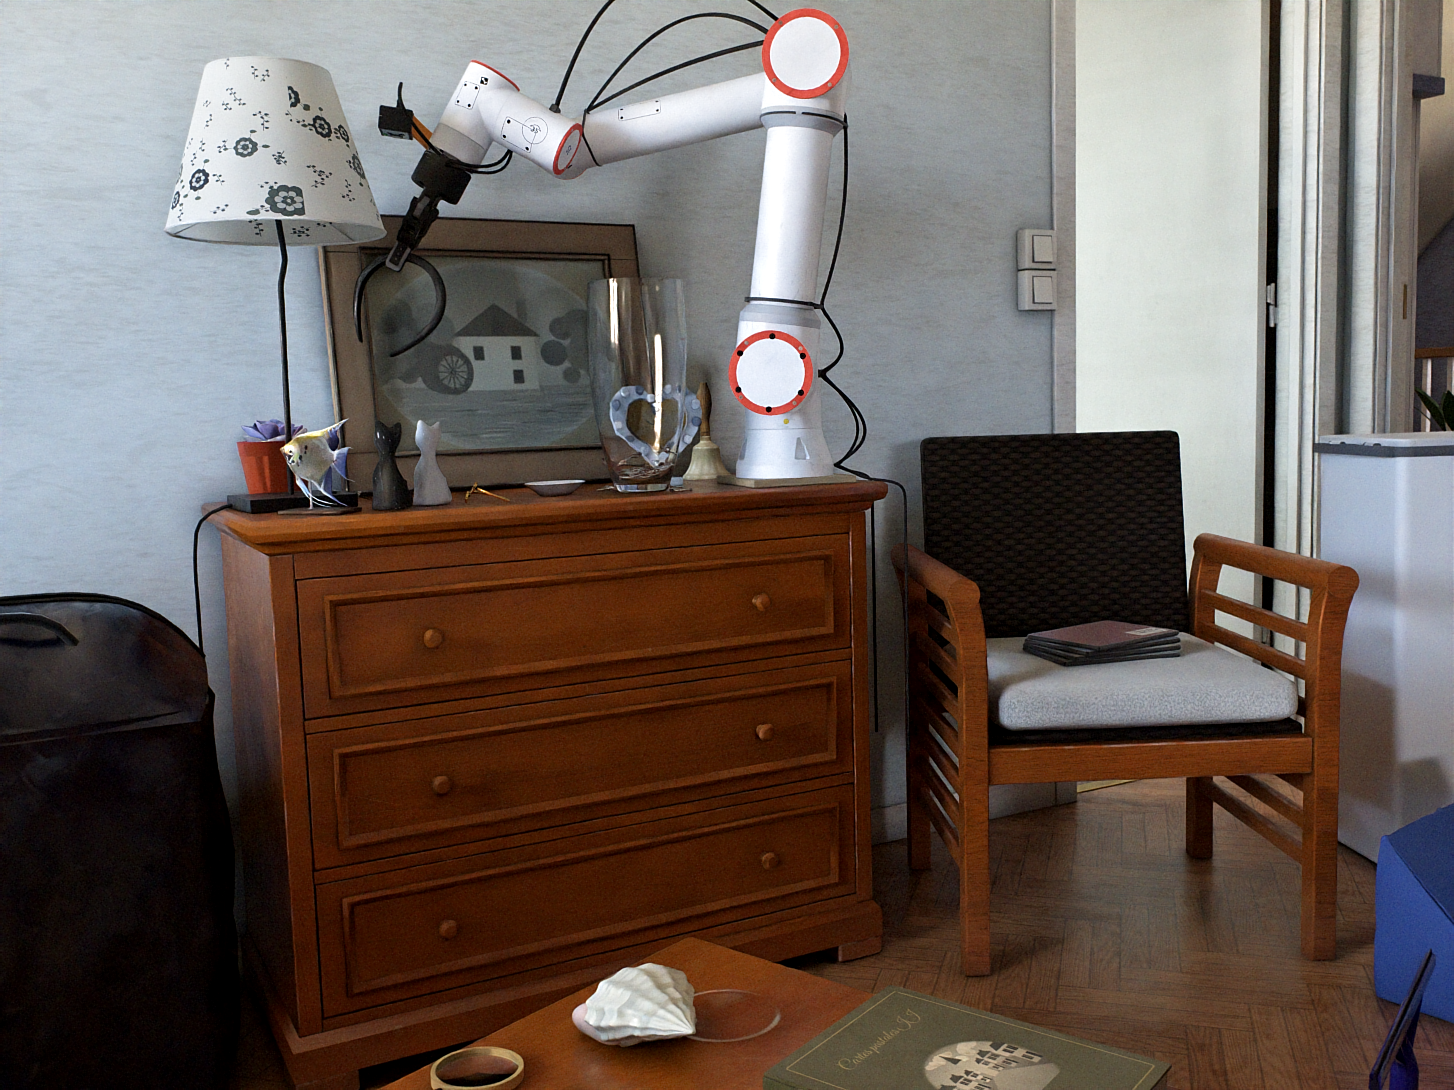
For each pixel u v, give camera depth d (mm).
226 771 2017
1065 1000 1907
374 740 1693
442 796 1742
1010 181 2635
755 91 1948
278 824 1696
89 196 1870
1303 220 3084
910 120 2512
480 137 1911
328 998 1691
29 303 1845
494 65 2128
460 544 1726
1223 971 1987
